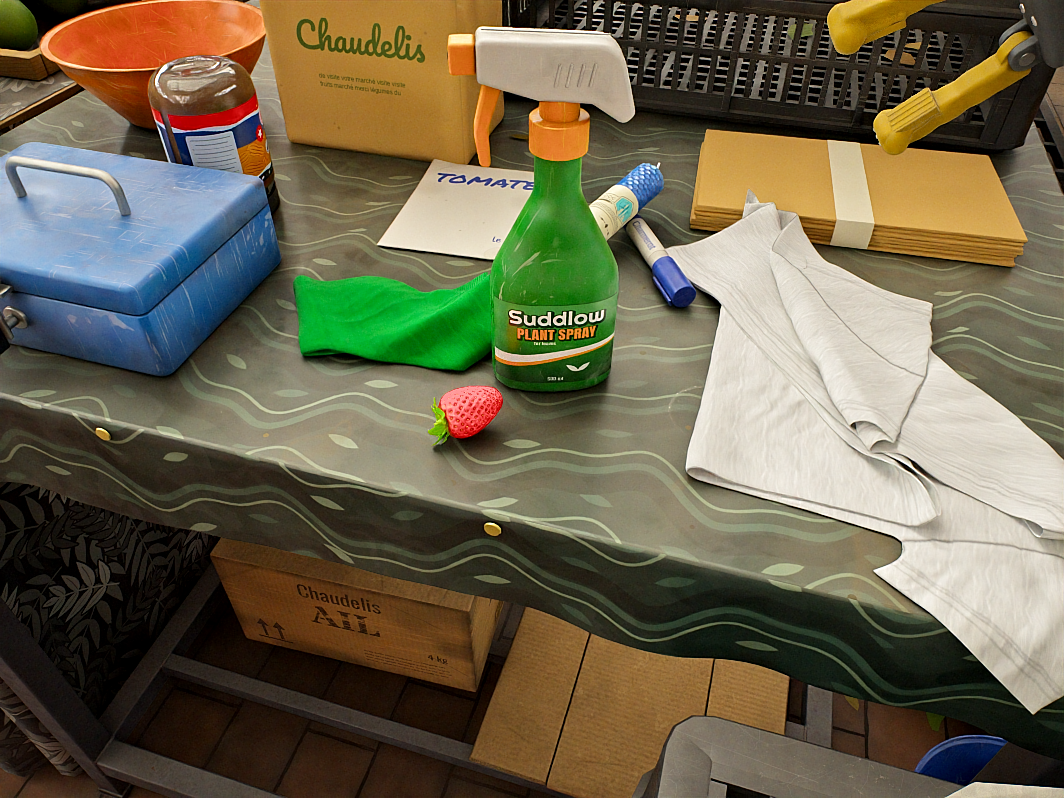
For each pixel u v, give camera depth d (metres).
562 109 0.416
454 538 0.480
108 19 0.870
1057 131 2.645
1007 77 0.511
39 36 1.052
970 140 0.789
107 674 1.202
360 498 0.483
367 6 0.701
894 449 0.474
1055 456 0.471
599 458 0.491
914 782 0.410
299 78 0.767
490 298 0.507
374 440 0.503
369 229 0.693
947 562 0.431
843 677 0.452
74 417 0.520
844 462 0.483
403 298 0.589
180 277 0.533
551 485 0.475
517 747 1.113
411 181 0.758
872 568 0.431
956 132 0.794
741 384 0.533
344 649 1.187
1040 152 0.806
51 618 1.064
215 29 0.902
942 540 0.441
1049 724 0.431
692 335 0.583
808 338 0.550
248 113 0.646
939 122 0.541
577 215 0.455
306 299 0.587
